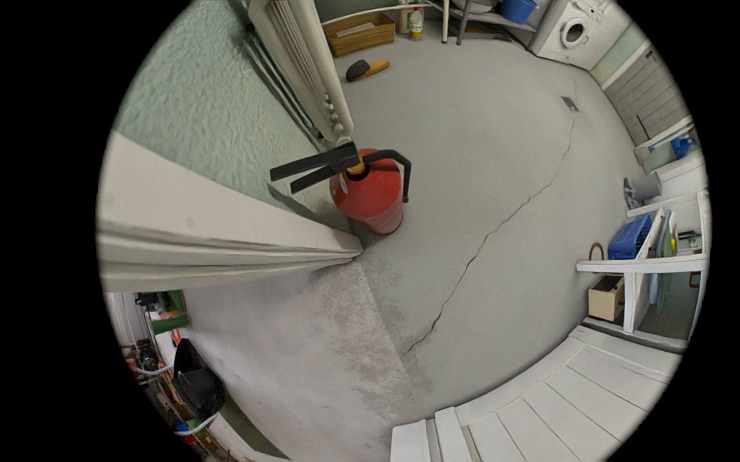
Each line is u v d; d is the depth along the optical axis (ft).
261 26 0.404
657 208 1.347
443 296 2.234
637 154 2.512
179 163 0.249
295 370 2.054
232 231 0.405
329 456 1.688
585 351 1.484
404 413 1.965
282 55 0.684
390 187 1.119
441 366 2.096
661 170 1.557
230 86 0.461
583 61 2.656
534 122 2.607
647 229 1.867
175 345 1.824
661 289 0.667
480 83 2.709
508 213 2.373
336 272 2.275
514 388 1.730
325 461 1.634
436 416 1.820
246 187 0.596
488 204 2.389
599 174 2.496
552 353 1.927
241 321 2.141
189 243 0.261
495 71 2.786
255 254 0.540
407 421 1.935
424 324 2.185
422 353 2.128
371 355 2.123
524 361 2.065
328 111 1.815
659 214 1.171
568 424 0.640
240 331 2.112
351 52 2.816
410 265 2.288
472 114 2.592
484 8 1.937
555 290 2.213
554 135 2.580
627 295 1.169
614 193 2.447
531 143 2.538
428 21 3.113
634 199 2.375
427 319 2.194
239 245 0.442
